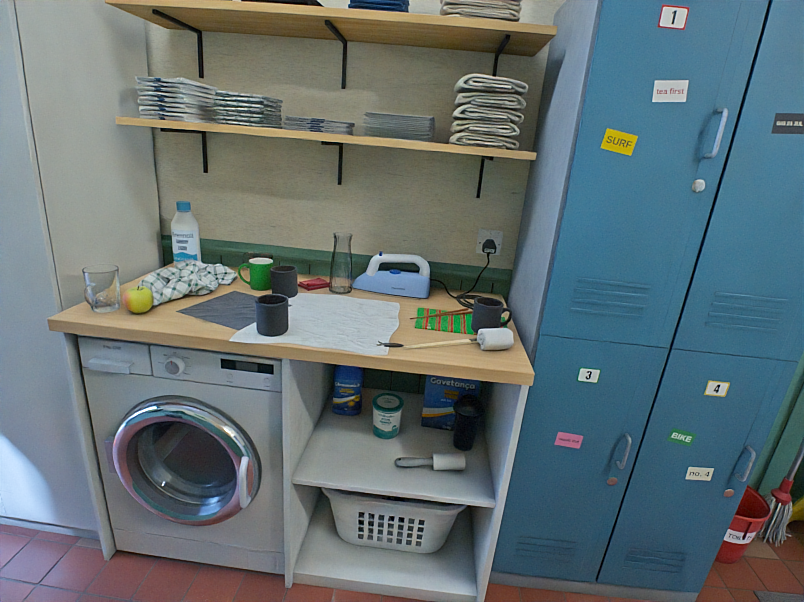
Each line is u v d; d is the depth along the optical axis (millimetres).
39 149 1114
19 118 1065
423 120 1329
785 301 1121
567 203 1086
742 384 1205
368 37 1373
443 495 1308
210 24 1366
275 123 1433
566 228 1105
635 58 975
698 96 990
